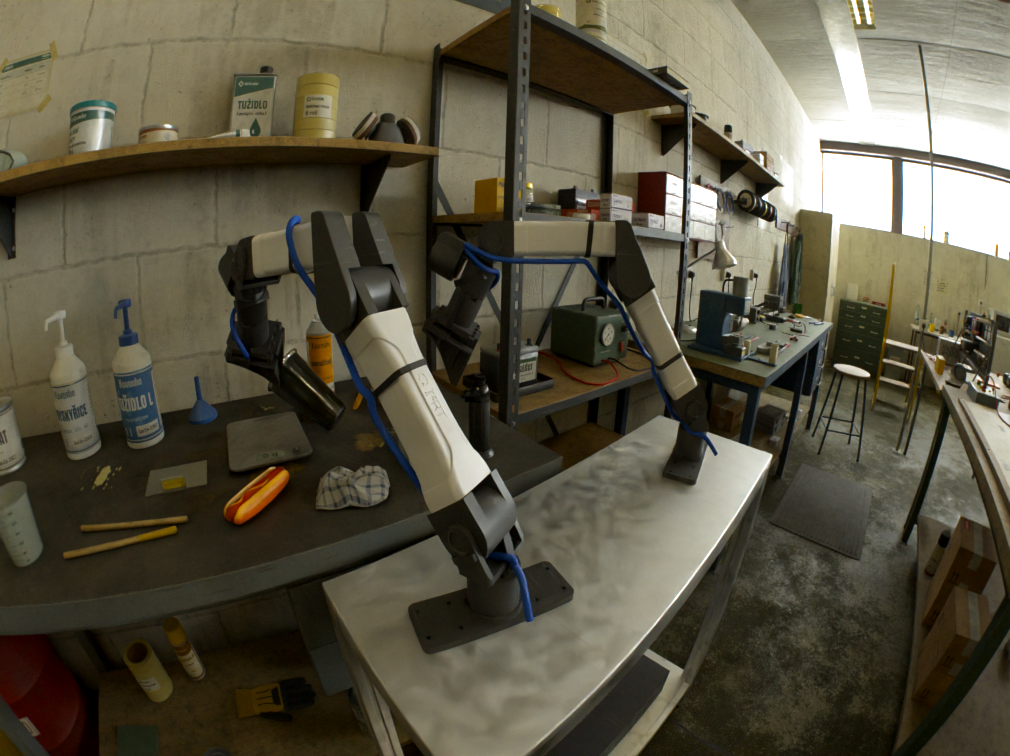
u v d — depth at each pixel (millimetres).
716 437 898
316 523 540
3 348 439
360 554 535
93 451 548
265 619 1050
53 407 569
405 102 1087
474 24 1161
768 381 1386
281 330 677
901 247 4156
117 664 664
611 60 1047
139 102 610
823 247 4002
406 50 1045
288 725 723
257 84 749
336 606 421
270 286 955
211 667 801
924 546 1169
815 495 2040
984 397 978
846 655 976
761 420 2569
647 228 1244
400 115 1088
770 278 3550
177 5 591
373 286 432
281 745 659
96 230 609
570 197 1448
